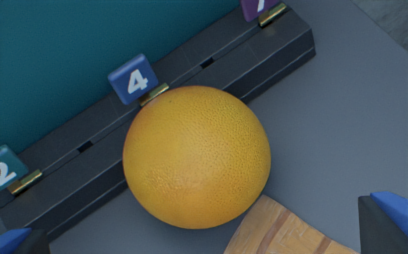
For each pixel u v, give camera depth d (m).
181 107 0.498
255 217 0.568
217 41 0.603
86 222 0.584
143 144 0.497
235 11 0.615
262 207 0.571
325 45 0.633
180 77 0.592
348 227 0.559
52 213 0.557
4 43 0.536
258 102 0.616
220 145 0.494
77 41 0.576
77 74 0.598
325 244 0.553
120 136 0.573
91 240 0.577
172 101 0.503
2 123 0.584
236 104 0.518
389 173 0.575
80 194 0.562
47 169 0.568
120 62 0.618
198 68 0.594
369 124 0.595
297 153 0.591
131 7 0.586
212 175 0.494
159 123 0.495
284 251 0.555
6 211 0.555
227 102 0.512
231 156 0.498
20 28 0.536
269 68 0.601
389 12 0.881
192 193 0.497
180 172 0.491
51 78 0.584
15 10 0.524
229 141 0.497
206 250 0.563
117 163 0.565
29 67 0.564
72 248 0.576
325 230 0.560
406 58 0.619
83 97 0.618
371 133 0.592
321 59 0.628
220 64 0.593
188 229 0.572
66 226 0.577
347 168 0.580
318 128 0.599
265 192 0.579
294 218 0.564
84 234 0.580
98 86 0.621
